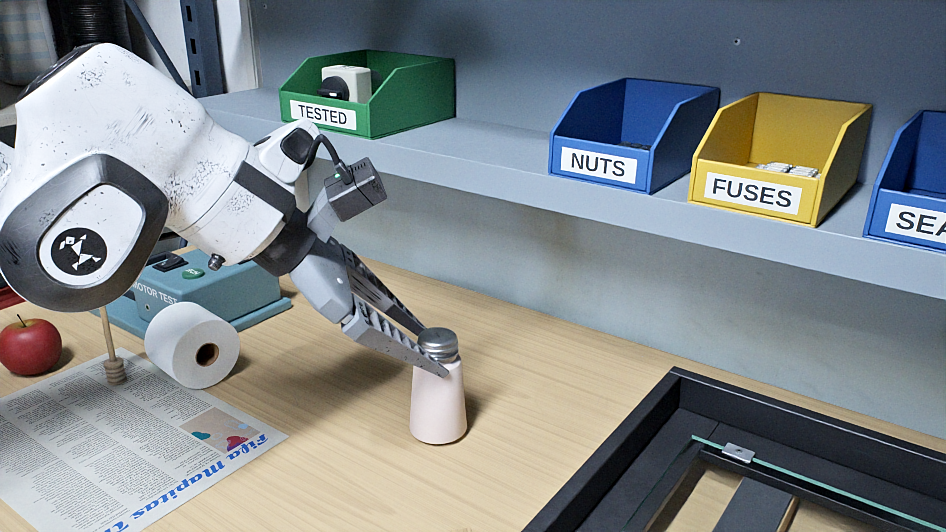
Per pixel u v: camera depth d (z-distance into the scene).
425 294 1.032
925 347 0.735
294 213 0.587
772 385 0.824
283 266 0.588
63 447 0.712
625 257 0.903
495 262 1.027
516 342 0.909
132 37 1.369
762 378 0.847
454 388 0.701
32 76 1.216
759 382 0.829
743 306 0.833
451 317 0.969
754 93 0.722
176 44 1.297
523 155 0.793
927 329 0.728
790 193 0.589
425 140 0.851
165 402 0.783
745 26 0.726
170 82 0.522
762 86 0.734
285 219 0.567
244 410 0.772
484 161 0.770
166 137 0.503
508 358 0.873
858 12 0.666
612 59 0.817
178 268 0.912
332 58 0.964
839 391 0.800
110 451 0.707
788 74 0.717
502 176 0.740
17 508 0.635
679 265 0.864
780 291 0.803
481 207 1.010
